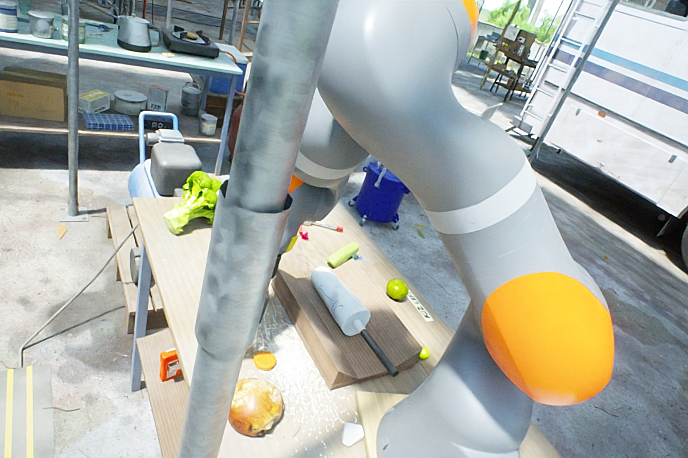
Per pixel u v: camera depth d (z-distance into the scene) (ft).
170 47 8.694
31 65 12.469
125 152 9.986
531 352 1.714
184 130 9.795
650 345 9.669
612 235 14.783
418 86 1.368
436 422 2.278
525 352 1.726
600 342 1.710
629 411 7.653
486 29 51.521
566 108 16.622
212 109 12.251
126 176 9.190
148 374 4.549
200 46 8.949
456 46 1.468
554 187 17.352
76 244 7.118
